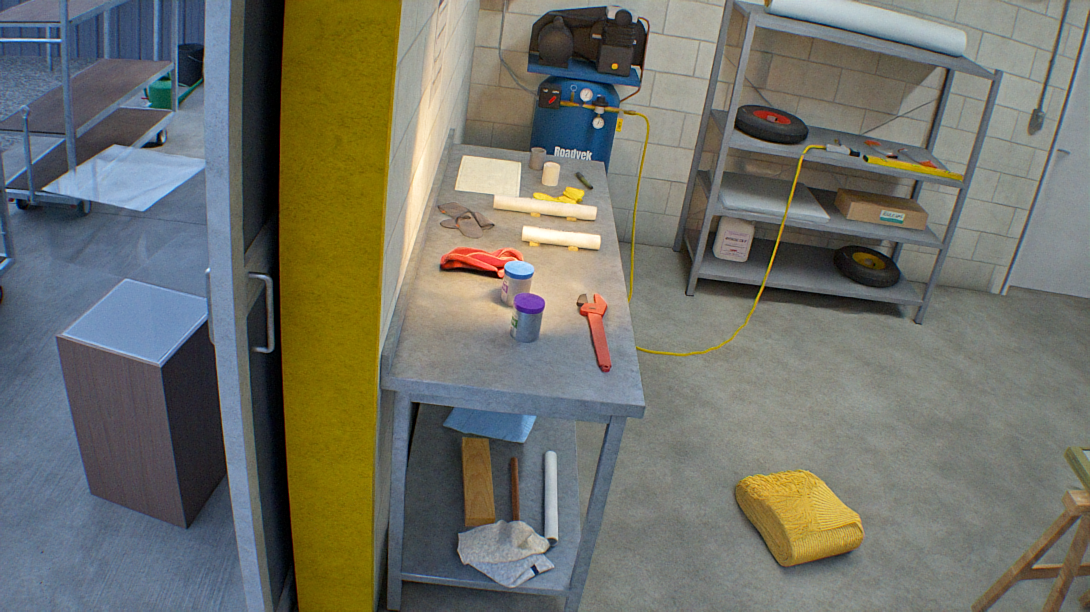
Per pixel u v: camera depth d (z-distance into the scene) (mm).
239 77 1360
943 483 3270
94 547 2372
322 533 2049
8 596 2107
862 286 4501
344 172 1585
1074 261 5098
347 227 1641
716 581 2687
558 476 2763
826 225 4228
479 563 2349
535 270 2491
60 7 3521
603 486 2135
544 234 2627
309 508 2007
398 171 1826
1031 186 4680
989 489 3259
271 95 1639
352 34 1456
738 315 4309
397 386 1951
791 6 3876
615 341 2209
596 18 4092
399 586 2329
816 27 3860
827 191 4692
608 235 2773
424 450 2782
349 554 2084
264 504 1965
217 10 1248
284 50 1467
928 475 3310
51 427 2805
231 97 1336
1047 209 4913
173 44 5073
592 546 2242
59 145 4585
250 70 1470
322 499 1991
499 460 2793
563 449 2889
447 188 2931
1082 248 5049
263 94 1581
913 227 4398
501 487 2679
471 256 2422
